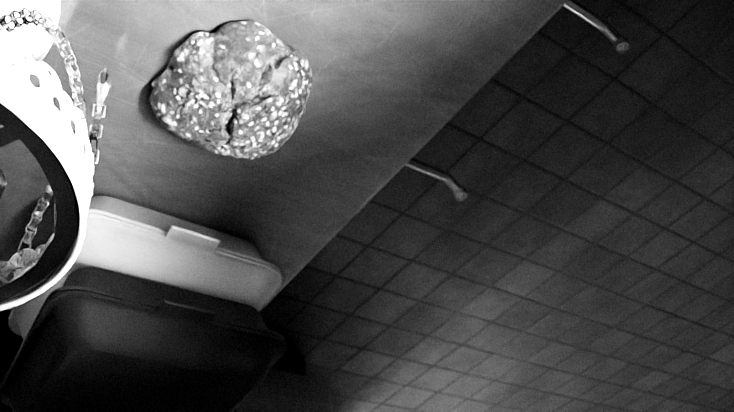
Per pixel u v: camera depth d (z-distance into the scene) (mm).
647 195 2181
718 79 1861
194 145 610
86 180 386
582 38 1702
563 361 2903
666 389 3277
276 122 554
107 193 637
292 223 701
